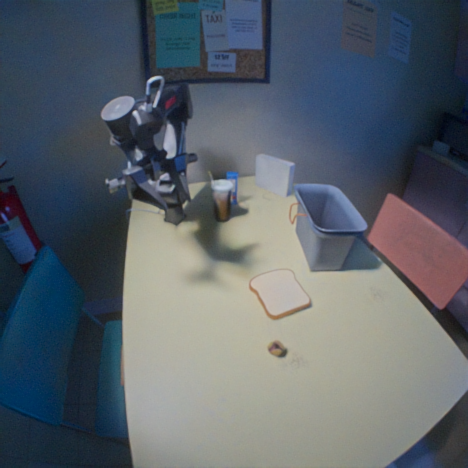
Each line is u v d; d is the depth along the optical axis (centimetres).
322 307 45.2
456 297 101.2
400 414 25.6
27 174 70.3
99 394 52.1
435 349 33.6
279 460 23.3
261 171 85.1
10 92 50.4
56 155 71.0
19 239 69.4
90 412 79.0
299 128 92.9
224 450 24.9
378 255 165.4
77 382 89.8
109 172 82.5
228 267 55.2
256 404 30.6
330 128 96.1
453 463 44.8
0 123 54.8
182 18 55.3
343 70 79.4
